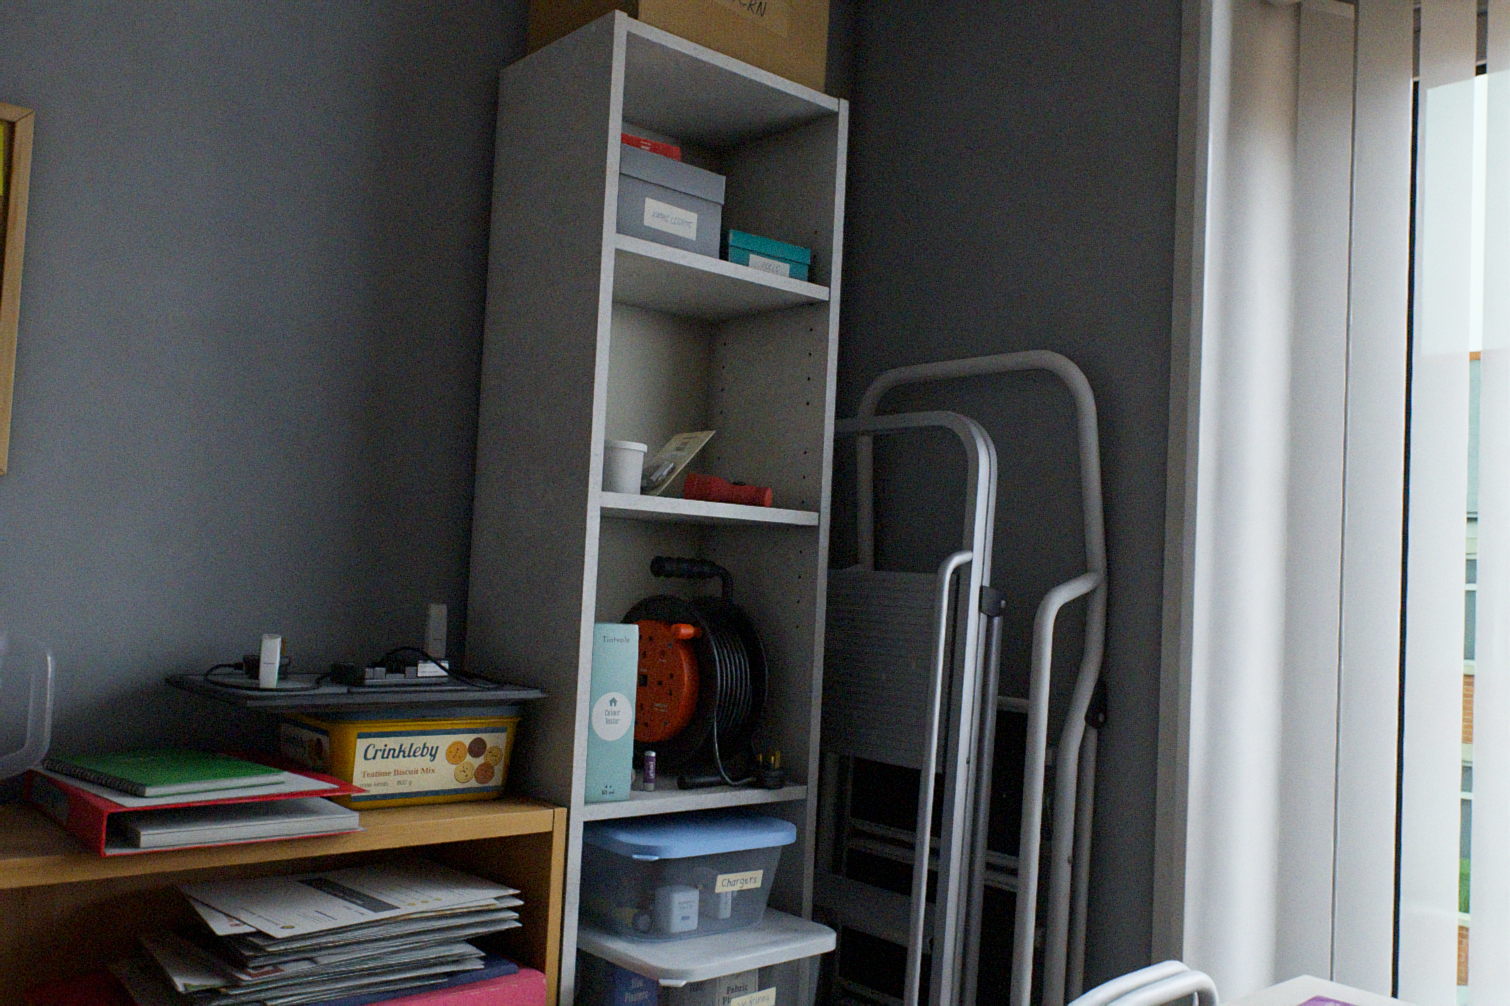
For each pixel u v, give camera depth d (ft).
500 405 5.587
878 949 6.359
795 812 5.819
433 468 5.653
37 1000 4.338
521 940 5.013
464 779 4.935
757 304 6.044
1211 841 5.591
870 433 6.250
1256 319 5.877
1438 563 5.210
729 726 5.680
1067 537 6.061
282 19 5.230
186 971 4.215
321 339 5.327
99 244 4.777
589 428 5.042
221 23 5.071
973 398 6.553
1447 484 5.239
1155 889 5.528
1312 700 5.569
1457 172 5.311
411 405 5.587
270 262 5.191
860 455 6.910
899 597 5.911
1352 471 5.382
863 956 6.434
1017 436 6.325
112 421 4.802
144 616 4.870
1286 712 5.522
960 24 6.801
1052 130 6.295
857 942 6.470
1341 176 5.714
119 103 4.825
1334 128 5.710
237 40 5.111
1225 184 5.705
